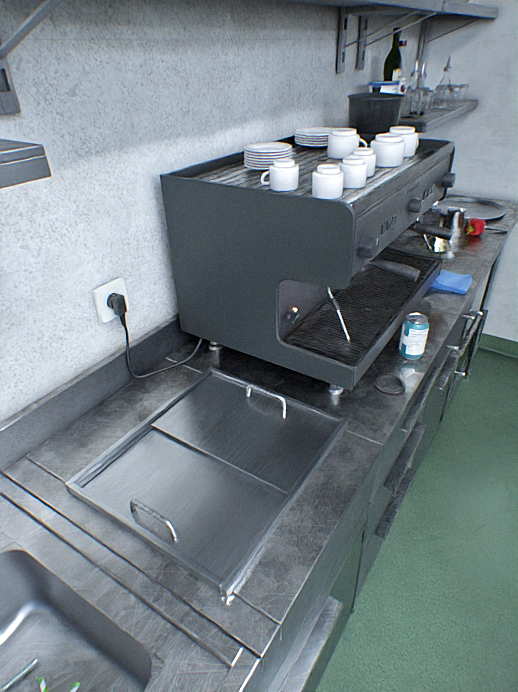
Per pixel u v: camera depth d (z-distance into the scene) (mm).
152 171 1062
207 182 968
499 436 2229
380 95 1464
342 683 1383
